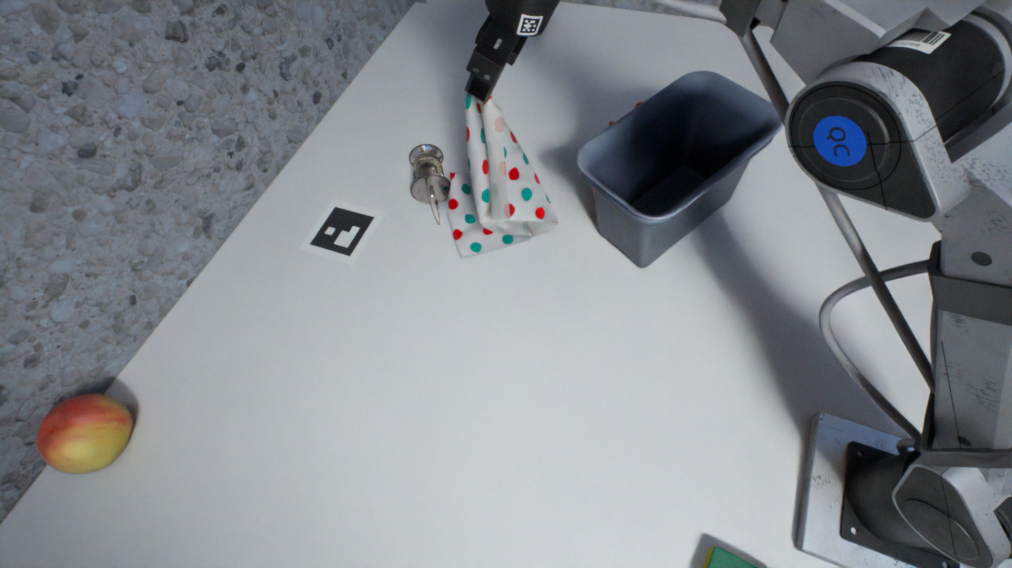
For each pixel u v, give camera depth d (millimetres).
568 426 527
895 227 599
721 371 537
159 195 610
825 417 486
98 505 543
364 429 551
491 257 646
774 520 462
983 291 232
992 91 221
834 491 453
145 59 554
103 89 524
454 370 574
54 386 559
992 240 218
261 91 703
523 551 473
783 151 677
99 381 604
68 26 483
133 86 550
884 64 215
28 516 546
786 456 487
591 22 869
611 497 487
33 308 520
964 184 213
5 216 478
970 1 215
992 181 208
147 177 591
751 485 478
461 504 500
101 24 507
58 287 536
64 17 478
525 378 559
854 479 445
